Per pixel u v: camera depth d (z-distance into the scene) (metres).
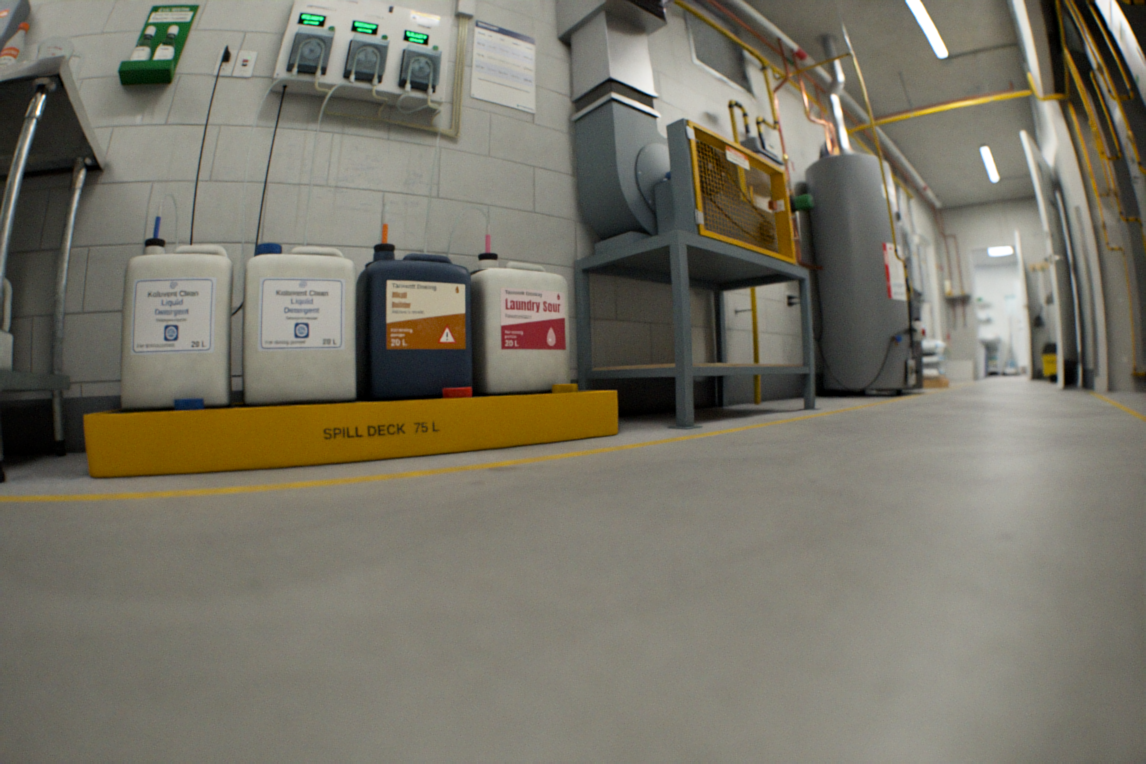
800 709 0.193
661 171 1.870
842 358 2.911
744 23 2.712
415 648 0.278
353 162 1.466
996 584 0.260
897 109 3.721
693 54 2.534
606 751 0.183
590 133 1.847
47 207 0.833
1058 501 0.387
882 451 0.891
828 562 0.380
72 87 0.558
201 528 0.477
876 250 2.712
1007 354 8.968
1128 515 0.272
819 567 0.373
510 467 0.954
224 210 1.223
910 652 0.216
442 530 0.541
